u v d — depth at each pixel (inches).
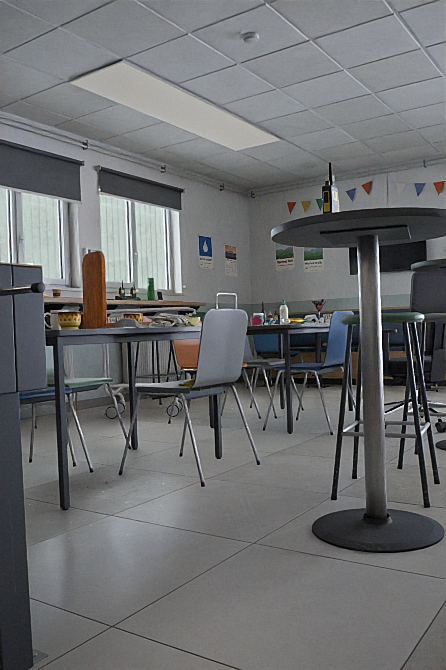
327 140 251.42
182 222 285.93
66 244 231.87
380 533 77.52
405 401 116.14
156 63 173.04
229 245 318.82
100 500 101.88
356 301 301.98
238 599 62.12
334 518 84.92
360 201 299.07
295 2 142.62
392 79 190.14
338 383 291.88
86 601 62.83
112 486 111.12
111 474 120.78
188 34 156.61
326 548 75.68
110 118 216.14
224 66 176.82
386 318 93.60
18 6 139.56
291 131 238.33
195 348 194.35
